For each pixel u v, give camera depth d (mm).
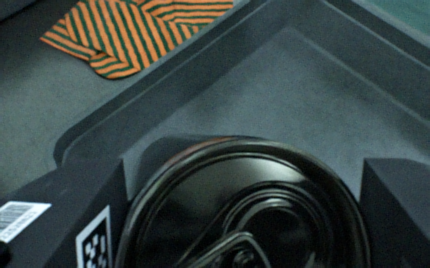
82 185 82
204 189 84
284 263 88
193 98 422
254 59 454
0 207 75
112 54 452
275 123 410
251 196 86
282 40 469
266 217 87
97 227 78
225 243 83
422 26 1616
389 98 424
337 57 449
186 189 83
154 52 457
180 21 480
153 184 77
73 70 448
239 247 84
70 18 482
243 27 419
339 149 395
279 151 86
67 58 457
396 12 1657
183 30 465
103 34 462
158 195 84
